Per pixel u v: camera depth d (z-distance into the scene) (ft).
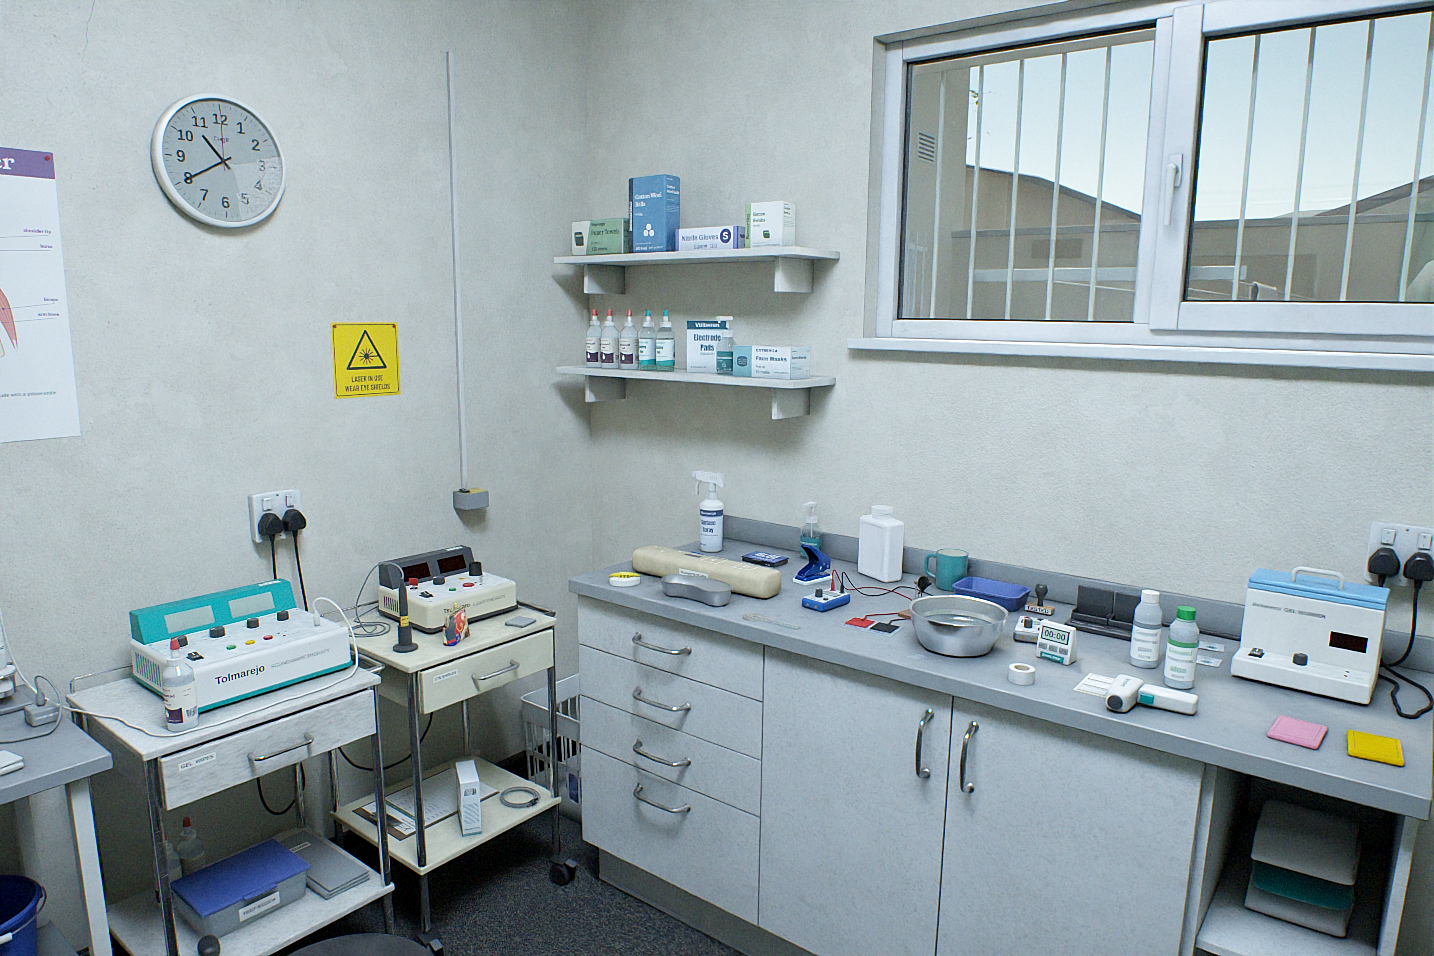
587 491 10.542
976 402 7.628
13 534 6.215
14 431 6.148
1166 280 6.743
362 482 8.288
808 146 8.271
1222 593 6.663
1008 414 7.475
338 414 8.027
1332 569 6.212
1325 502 6.187
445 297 8.747
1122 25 6.782
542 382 9.823
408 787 8.533
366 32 7.795
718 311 9.138
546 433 9.952
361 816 8.032
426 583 8.181
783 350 8.014
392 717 8.825
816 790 6.668
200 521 7.204
